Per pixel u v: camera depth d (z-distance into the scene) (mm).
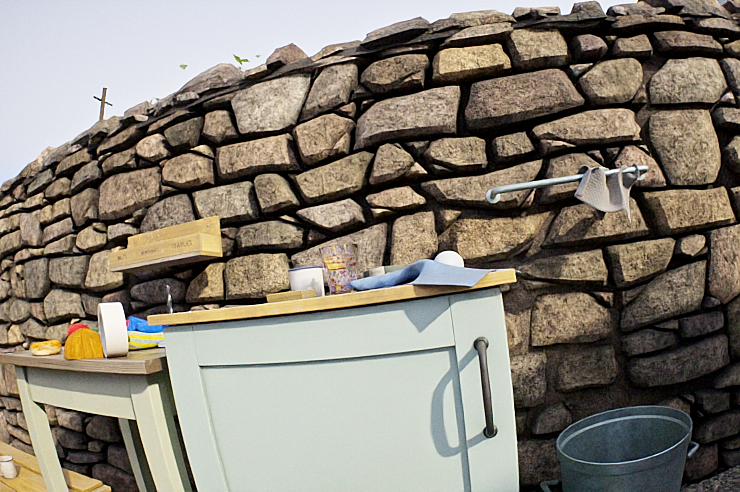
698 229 1100
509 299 1205
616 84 1140
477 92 1240
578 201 1213
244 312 626
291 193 1338
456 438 569
